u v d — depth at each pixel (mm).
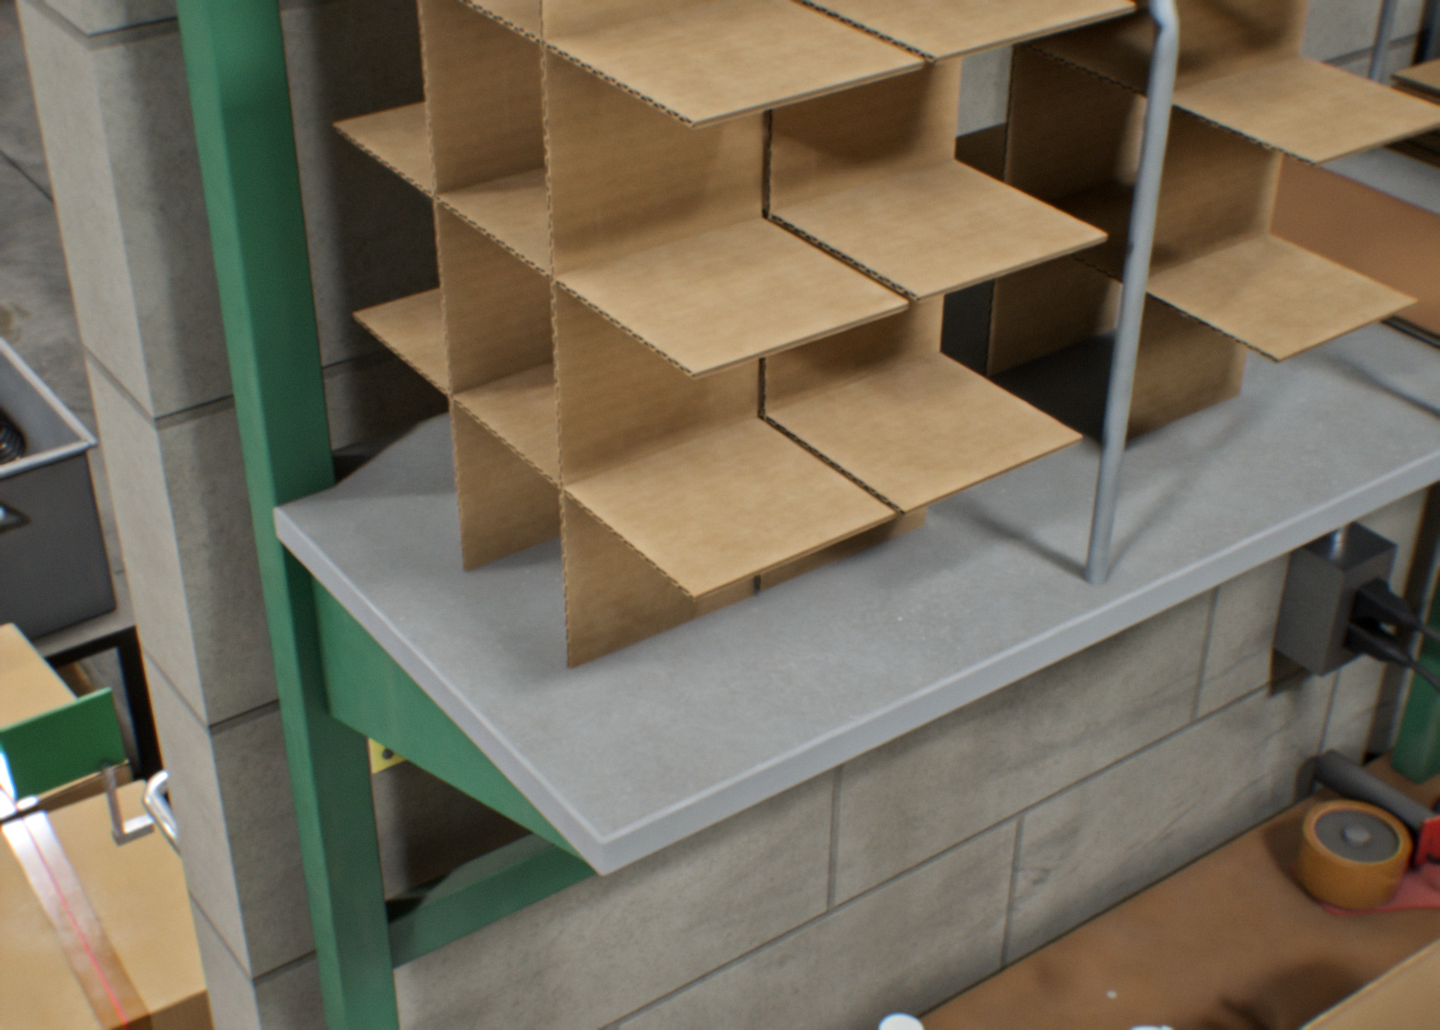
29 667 2682
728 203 810
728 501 819
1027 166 1046
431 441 1048
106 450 1113
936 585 937
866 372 905
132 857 2370
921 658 889
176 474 1036
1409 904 1791
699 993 1518
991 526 979
